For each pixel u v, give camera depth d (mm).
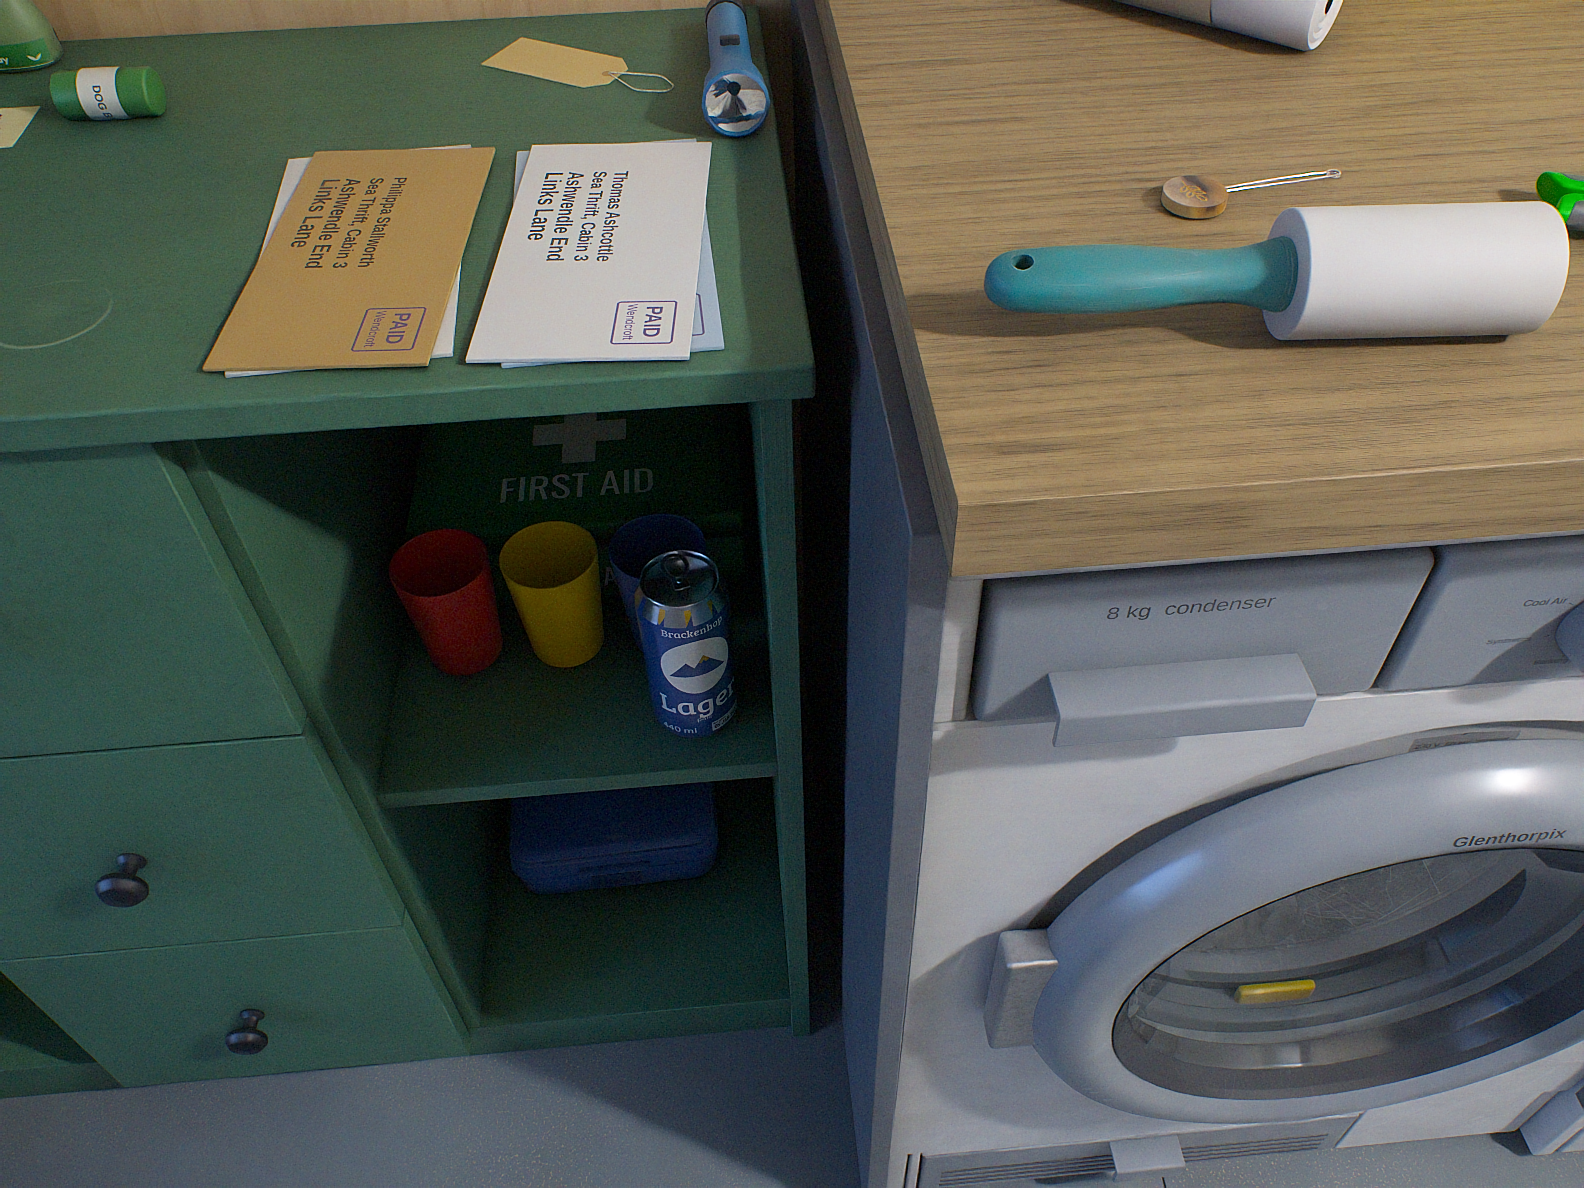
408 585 954
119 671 738
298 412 599
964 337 516
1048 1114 1006
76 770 803
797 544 1322
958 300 535
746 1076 1221
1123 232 570
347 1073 1229
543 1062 1233
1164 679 573
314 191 719
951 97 667
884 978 772
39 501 639
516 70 835
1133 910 693
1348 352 504
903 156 623
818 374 914
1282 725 579
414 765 923
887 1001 796
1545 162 608
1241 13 690
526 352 607
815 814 1428
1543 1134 1122
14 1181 1164
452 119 789
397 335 619
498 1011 1179
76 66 853
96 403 593
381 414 604
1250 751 646
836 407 782
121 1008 1039
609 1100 1207
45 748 784
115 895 856
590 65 838
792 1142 1177
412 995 1068
